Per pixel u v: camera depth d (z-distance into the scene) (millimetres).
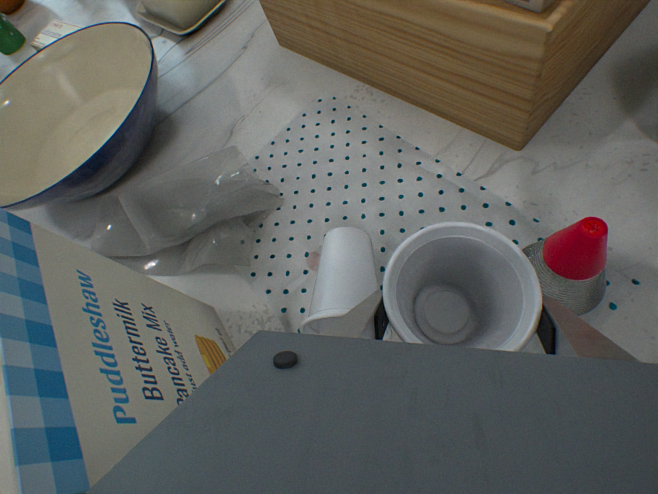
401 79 387
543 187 326
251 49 543
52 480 122
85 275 219
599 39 324
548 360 86
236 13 598
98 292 218
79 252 230
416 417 71
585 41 299
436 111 387
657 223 287
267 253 378
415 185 363
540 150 342
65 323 178
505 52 273
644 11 375
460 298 253
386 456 63
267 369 92
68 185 395
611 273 281
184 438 71
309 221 380
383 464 61
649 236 285
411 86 384
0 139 522
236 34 572
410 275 215
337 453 64
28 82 546
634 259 281
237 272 380
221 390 85
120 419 166
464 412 71
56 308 179
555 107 346
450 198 346
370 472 60
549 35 241
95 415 155
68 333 175
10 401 128
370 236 353
